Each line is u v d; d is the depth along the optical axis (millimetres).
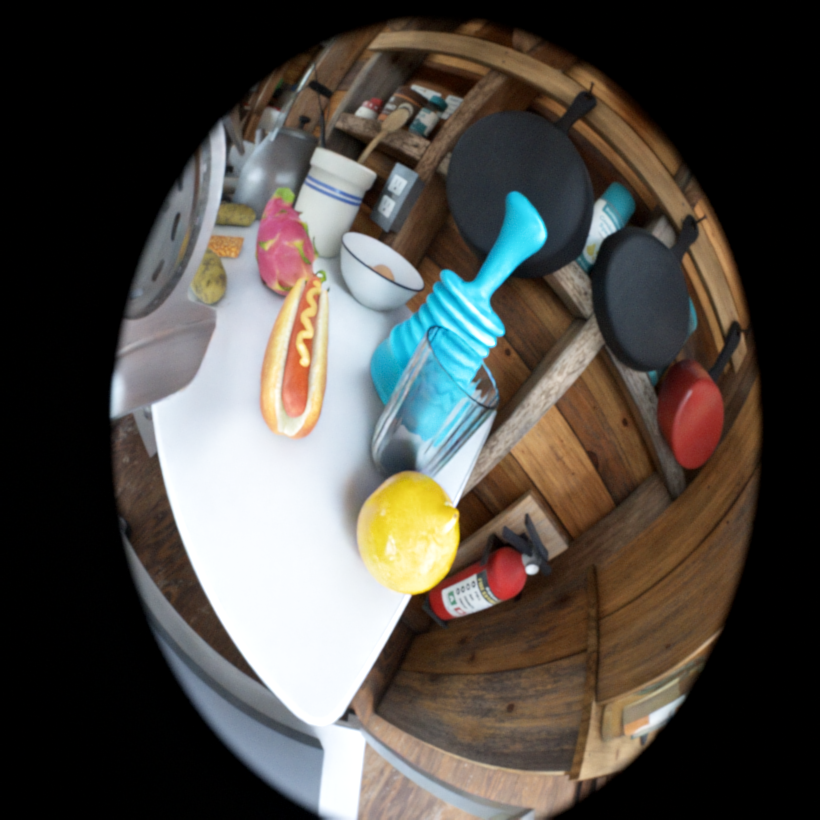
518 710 294
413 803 331
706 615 89
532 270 296
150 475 374
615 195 216
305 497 139
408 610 925
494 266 198
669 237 165
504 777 529
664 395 245
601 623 298
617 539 424
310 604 105
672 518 269
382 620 127
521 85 192
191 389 102
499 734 270
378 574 108
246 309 173
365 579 137
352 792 224
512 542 383
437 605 523
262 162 198
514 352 512
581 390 465
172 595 288
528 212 162
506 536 382
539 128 170
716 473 183
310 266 209
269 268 174
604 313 258
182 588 344
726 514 128
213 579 70
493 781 503
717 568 107
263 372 126
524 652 416
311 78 242
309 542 126
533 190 226
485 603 431
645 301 206
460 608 473
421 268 537
